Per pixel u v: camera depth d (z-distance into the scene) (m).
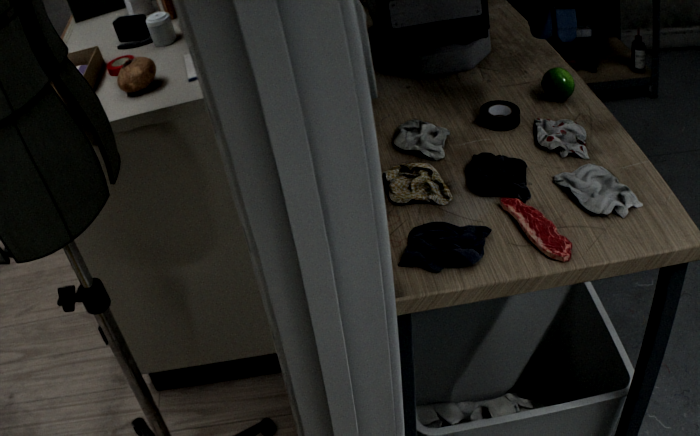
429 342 1.345
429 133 1.033
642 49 2.112
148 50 1.627
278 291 0.642
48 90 0.974
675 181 1.880
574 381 1.288
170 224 1.590
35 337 2.380
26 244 1.020
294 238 0.582
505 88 1.064
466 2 1.061
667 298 0.785
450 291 0.804
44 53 1.102
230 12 0.461
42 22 0.963
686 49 2.363
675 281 0.762
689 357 1.459
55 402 2.130
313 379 0.724
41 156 0.962
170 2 1.706
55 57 0.983
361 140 0.523
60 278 2.573
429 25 1.107
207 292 1.727
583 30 2.152
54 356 2.280
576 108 0.967
